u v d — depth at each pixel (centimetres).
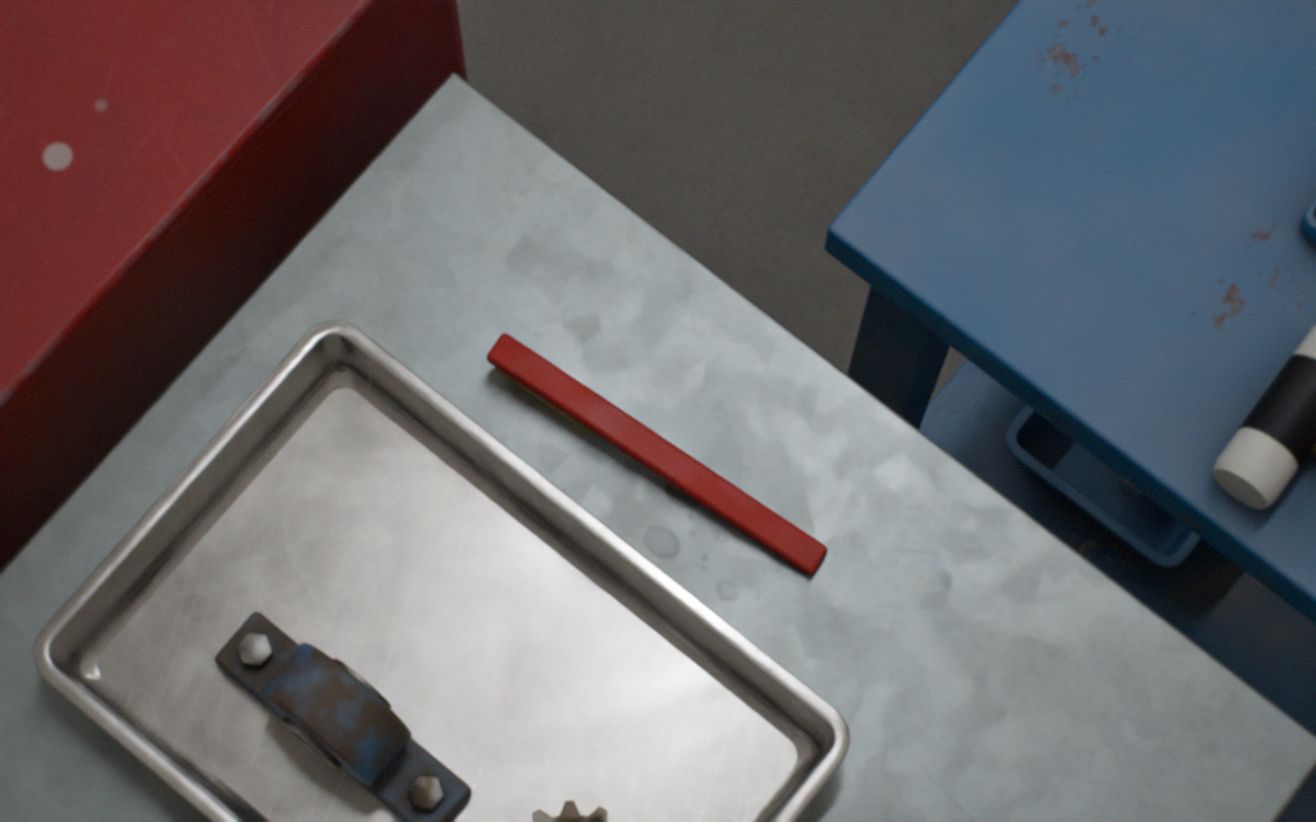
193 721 120.5
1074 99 129.8
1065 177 128.6
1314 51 130.6
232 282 134.5
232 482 123.1
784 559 122.6
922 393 150.7
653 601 120.8
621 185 216.0
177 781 116.0
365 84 132.0
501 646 121.6
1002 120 129.4
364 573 122.5
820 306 213.4
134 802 119.7
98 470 123.9
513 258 127.1
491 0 220.4
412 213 127.7
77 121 123.1
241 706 120.7
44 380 122.3
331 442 124.2
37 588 122.4
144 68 123.9
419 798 117.7
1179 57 130.4
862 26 220.2
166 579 122.3
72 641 119.5
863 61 219.3
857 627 122.4
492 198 127.9
